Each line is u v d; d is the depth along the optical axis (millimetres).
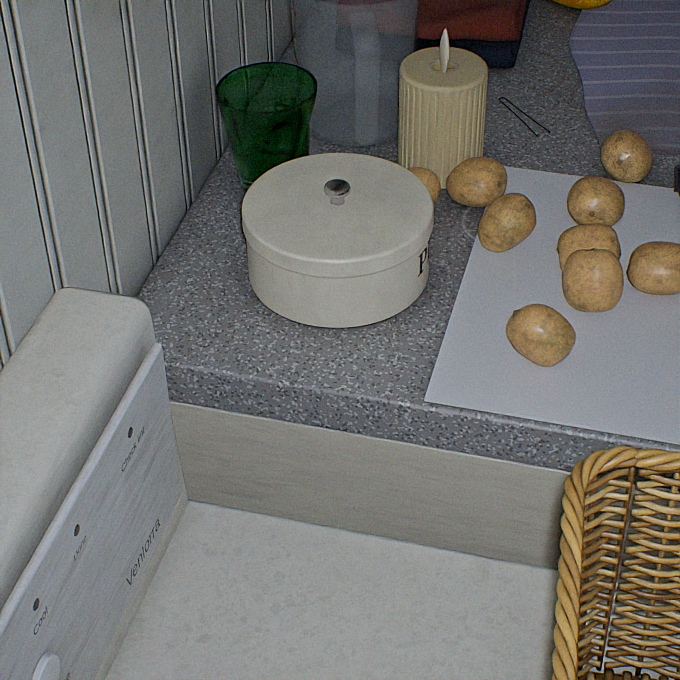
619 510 705
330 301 1015
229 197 1172
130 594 797
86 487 701
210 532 870
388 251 996
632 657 791
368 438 1000
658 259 1028
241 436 1036
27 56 828
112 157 984
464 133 1145
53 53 863
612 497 701
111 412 749
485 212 1086
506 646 799
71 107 902
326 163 1086
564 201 1154
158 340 1026
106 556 746
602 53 1356
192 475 1081
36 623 665
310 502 1064
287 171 1079
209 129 1188
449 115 1129
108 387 741
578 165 1203
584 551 714
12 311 864
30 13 823
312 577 841
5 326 858
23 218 858
